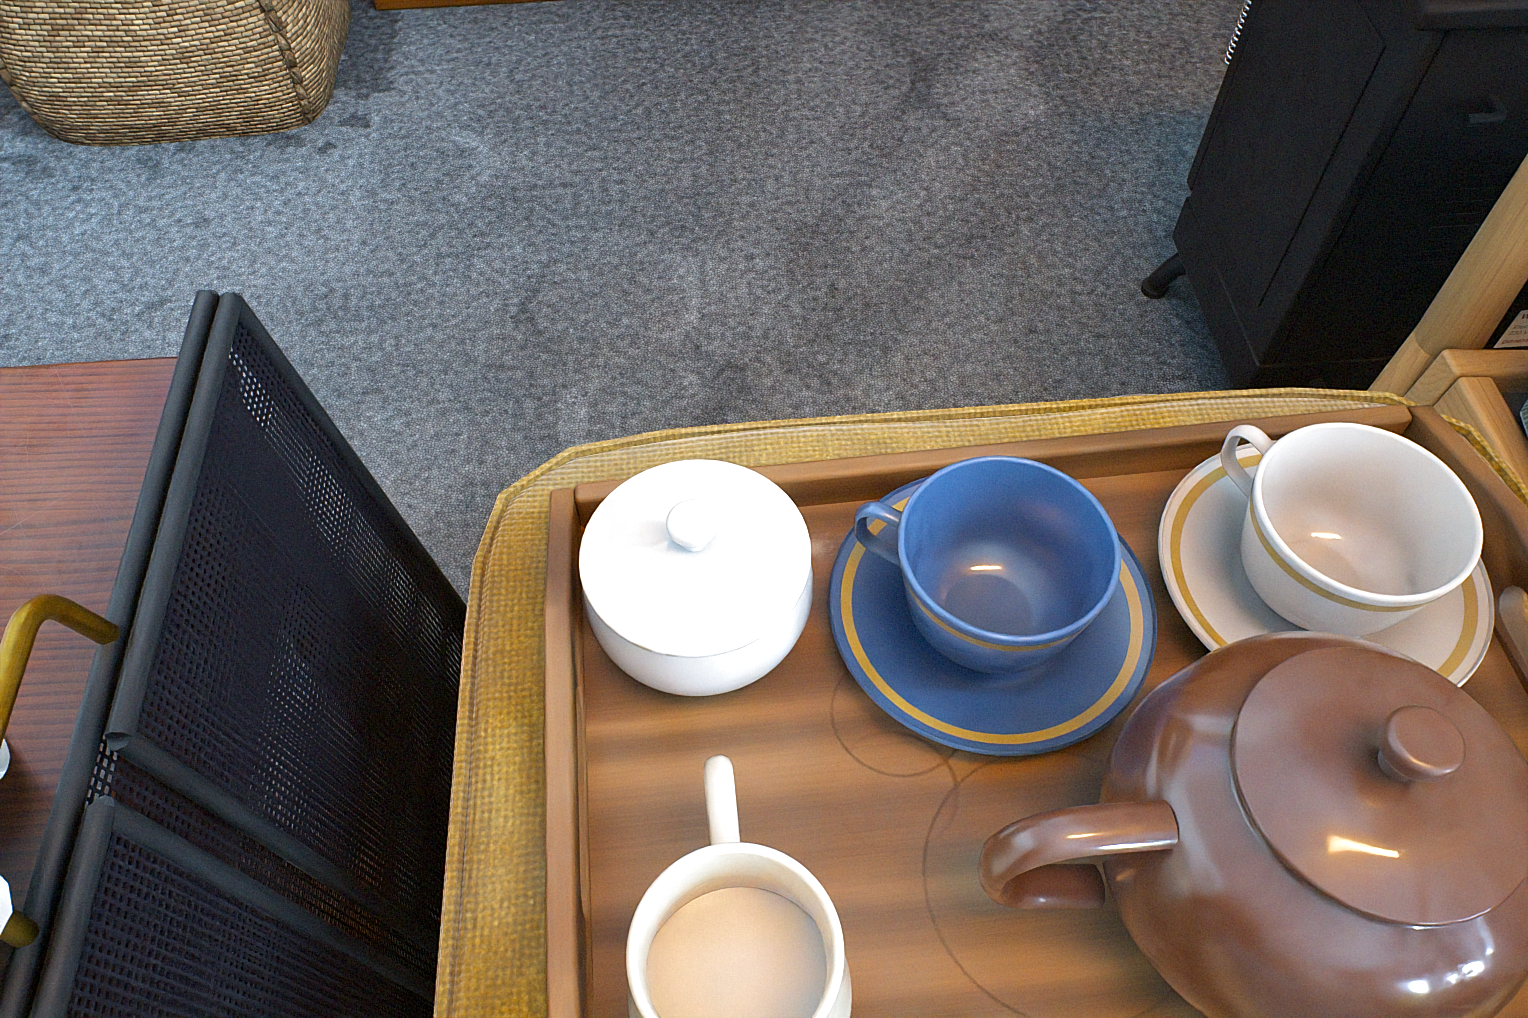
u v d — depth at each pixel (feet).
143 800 1.354
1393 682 1.180
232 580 1.498
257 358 1.649
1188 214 3.636
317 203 4.306
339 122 4.577
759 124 4.536
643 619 1.463
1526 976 1.127
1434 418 1.776
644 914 1.145
